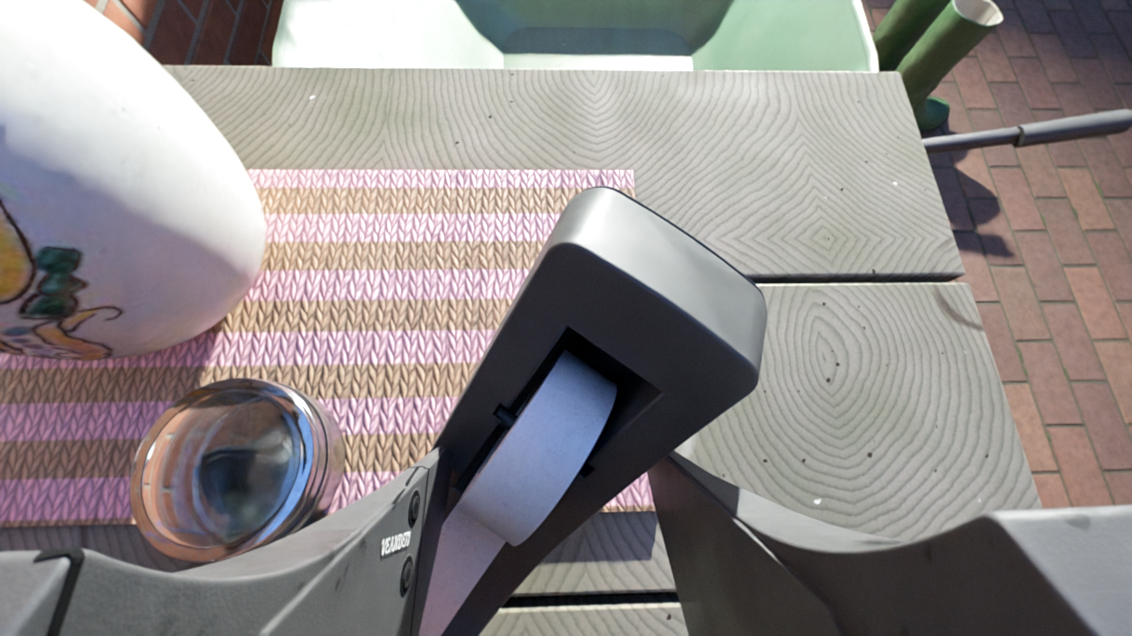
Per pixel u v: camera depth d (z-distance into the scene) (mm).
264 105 288
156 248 161
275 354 233
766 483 225
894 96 305
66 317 153
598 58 975
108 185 141
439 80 298
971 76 1433
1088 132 697
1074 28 1513
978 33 1018
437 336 239
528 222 262
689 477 110
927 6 1092
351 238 256
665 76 305
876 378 243
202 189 173
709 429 232
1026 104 1403
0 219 125
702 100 299
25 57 124
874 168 286
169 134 159
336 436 212
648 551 213
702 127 292
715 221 271
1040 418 1097
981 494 226
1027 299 1193
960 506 224
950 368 246
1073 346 1155
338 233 256
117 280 156
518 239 258
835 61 722
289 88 292
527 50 975
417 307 244
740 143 289
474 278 250
